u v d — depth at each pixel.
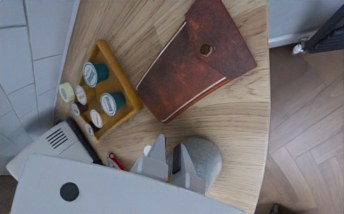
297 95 0.294
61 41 0.070
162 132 0.191
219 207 0.067
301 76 0.215
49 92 0.186
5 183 0.362
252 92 0.074
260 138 0.108
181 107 0.133
